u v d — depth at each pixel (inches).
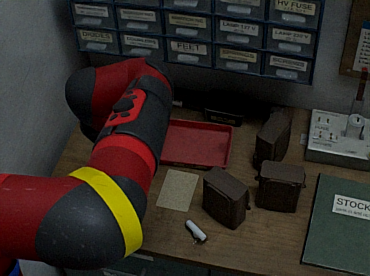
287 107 61.10
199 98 62.64
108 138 27.19
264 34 46.25
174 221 52.31
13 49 46.12
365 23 48.18
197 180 55.24
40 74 52.43
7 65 45.67
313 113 57.43
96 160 25.51
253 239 50.54
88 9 49.40
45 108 55.06
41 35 50.89
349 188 52.69
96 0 48.36
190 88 63.77
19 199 22.72
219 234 51.11
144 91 31.30
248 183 54.70
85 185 23.04
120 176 24.23
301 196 53.31
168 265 53.32
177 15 47.30
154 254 50.67
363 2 46.48
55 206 22.26
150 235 51.43
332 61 54.44
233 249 49.99
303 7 42.79
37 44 50.47
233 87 61.68
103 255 22.27
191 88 63.72
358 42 50.32
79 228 21.89
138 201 24.21
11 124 48.47
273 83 59.42
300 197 53.24
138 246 23.80
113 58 63.19
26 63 49.09
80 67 62.12
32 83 51.12
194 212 52.85
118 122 28.18
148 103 30.29
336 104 59.09
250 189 54.22
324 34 52.01
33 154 54.16
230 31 47.12
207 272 52.24
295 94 59.77
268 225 51.42
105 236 22.08
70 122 62.29
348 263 47.36
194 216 52.55
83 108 36.99
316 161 55.64
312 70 47.89
